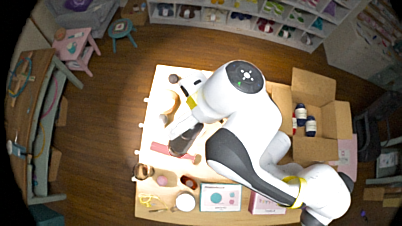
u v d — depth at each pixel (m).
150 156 0.988
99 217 1.446
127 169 1.649
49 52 1.071
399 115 2.510
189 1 1.767
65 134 1.616
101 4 1.657
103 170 1.601
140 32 2.081
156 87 1.100
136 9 2.090
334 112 1.063
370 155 1.460
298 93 1.062
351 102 2.273
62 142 1.585
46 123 1.263
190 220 0.918
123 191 1.580
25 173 0.794
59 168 1.497
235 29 2.162
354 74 2.451
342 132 1.009
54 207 1.339
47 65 1.047
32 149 1.156
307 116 1.188
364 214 1.746
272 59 2.222
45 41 1.417
